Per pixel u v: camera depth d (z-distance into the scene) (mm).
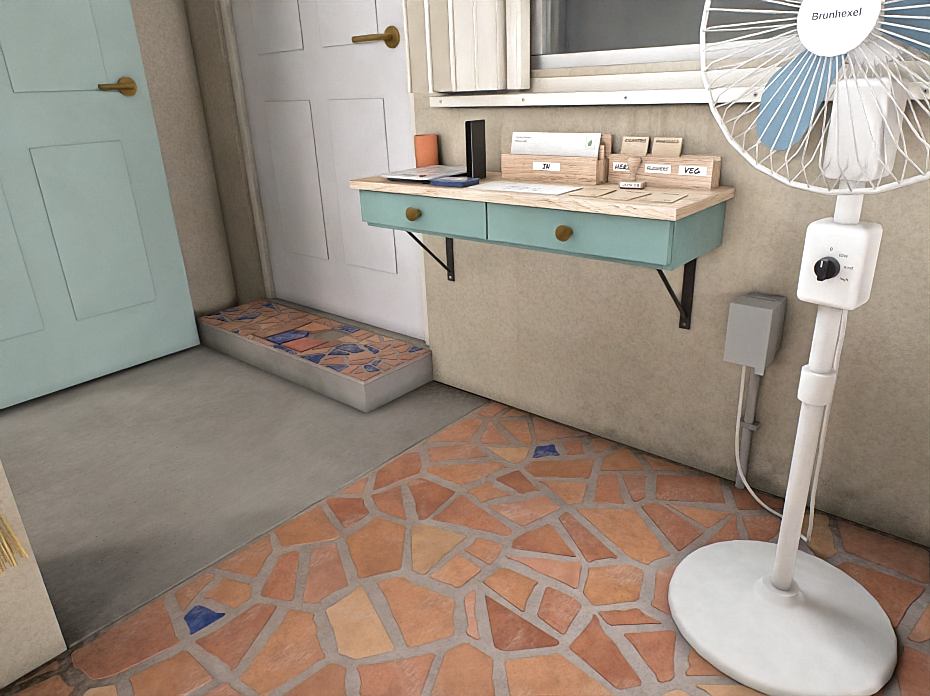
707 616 1148
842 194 847
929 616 1167
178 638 1188
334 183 2276
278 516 1518
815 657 1055
